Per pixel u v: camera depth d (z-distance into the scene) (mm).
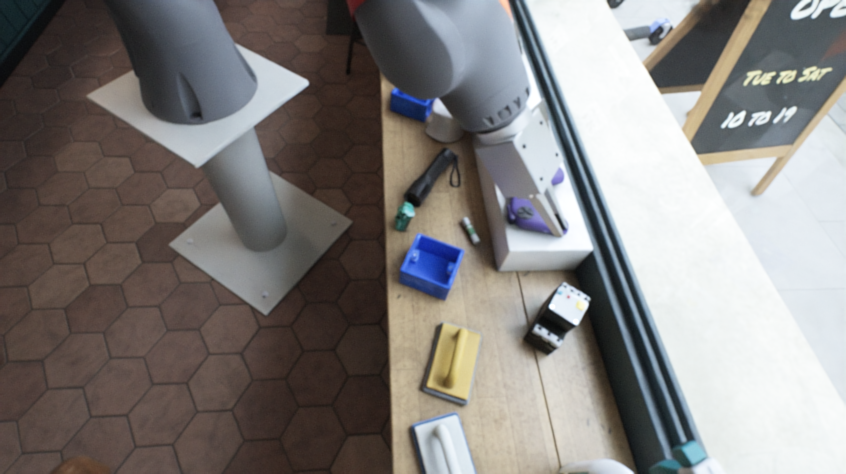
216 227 1436
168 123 851
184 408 1128
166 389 1151
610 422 583
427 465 521
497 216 701
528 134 500
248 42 2049
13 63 1806
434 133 856
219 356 1211
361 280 1383
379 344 1266
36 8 1885
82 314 1248
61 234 1390
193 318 1267
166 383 1162
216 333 1247
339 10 2260
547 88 865
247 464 1068
